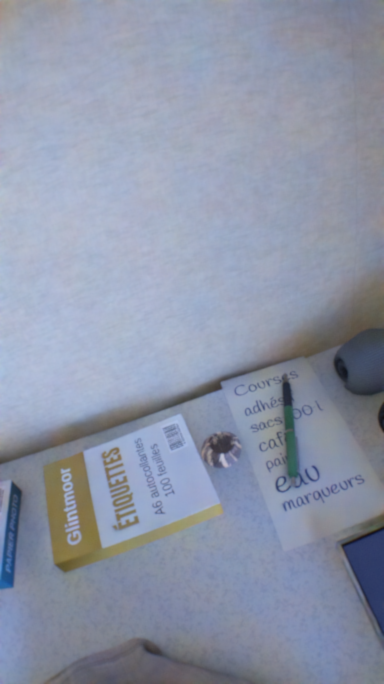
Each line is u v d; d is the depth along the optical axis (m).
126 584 0.307
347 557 0.281
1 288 0.336
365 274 0.449
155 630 0.274
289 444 0.372
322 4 0.261
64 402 0.433
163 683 0.235
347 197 0.382
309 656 0.239
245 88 0.294
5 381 0.394
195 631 0.269
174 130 0.301
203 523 0.340
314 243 0.404
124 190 0.319
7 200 0.294
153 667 0.244
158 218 0.343
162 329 0.414
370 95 0.321
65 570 0.319
